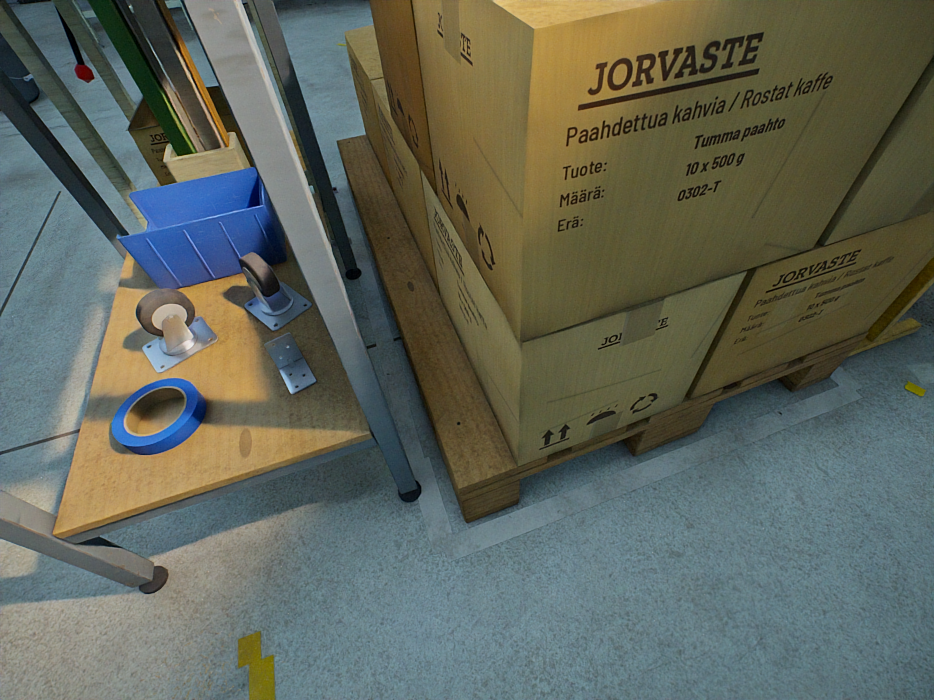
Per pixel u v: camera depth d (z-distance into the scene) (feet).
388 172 3.780
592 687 2.073
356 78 3.915
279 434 2.088
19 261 4.324
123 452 2.057
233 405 2.201
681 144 1.199
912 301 2.899
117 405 2.227
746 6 0.999
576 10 0.938
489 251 1.568
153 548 2.552
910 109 1.441
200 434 2.103
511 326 1.609
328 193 3.353
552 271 1.376
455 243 2.076
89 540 2.019
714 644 2.160
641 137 1.140
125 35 2.656
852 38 1.159
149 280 2.834
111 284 4.053
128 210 4.831
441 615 2.286
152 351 2.435
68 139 6.005
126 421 2.070
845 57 1.193
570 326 1.636
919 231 2.053
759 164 1.356
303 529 2.590
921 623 2.184
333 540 2.545
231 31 0.911
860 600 2.253
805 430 2.862
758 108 1.205
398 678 2.124
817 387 3.064
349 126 5.908
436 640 2.217
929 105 1.450
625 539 2.487
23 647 2.270
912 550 2.391
